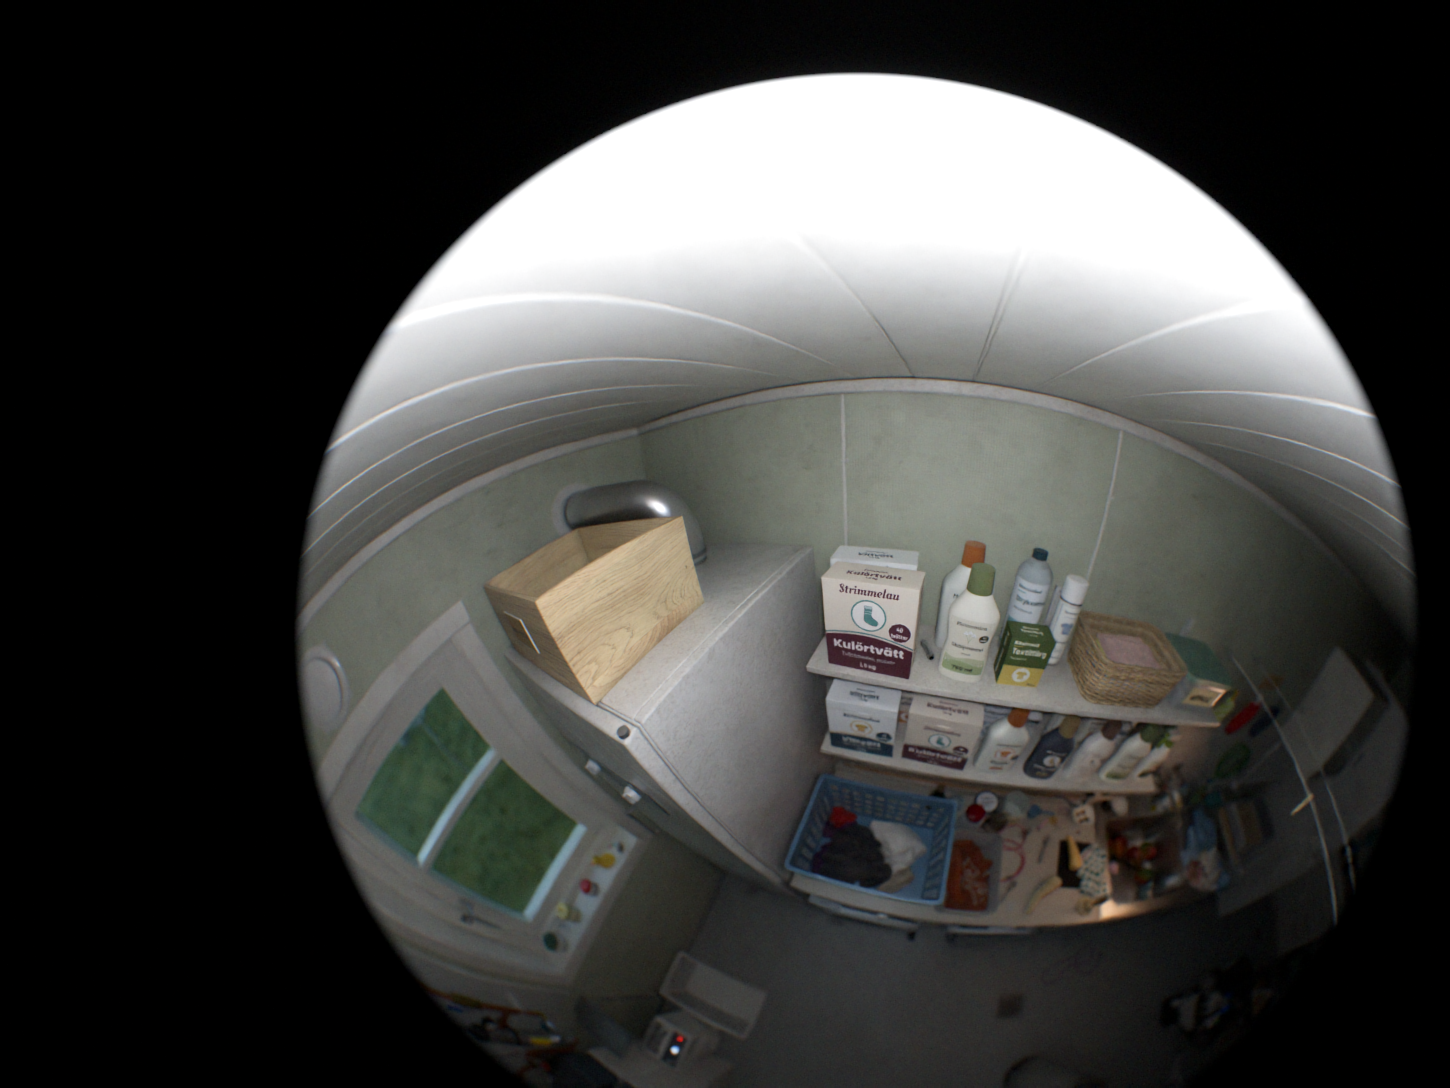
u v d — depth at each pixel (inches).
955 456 22.93
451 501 9.11
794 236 2.87
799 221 2.30
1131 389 9.05
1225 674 17.22
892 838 38.36
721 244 2.60
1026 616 24.93
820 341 10.83
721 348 9.71
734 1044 23.52
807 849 36.62
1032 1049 18.23
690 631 18.62
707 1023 24.34
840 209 2.02
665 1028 17.08
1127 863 37.19
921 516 26.91
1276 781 25.74
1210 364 2.85
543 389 5.99
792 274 4.50
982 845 38.85
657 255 2.23
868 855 36.59
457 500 9.83
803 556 28.24
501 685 16.87
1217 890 17.49
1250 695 22.36
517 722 18.49
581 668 12.13
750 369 14.69
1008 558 26.70
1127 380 8.12
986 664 24.83
